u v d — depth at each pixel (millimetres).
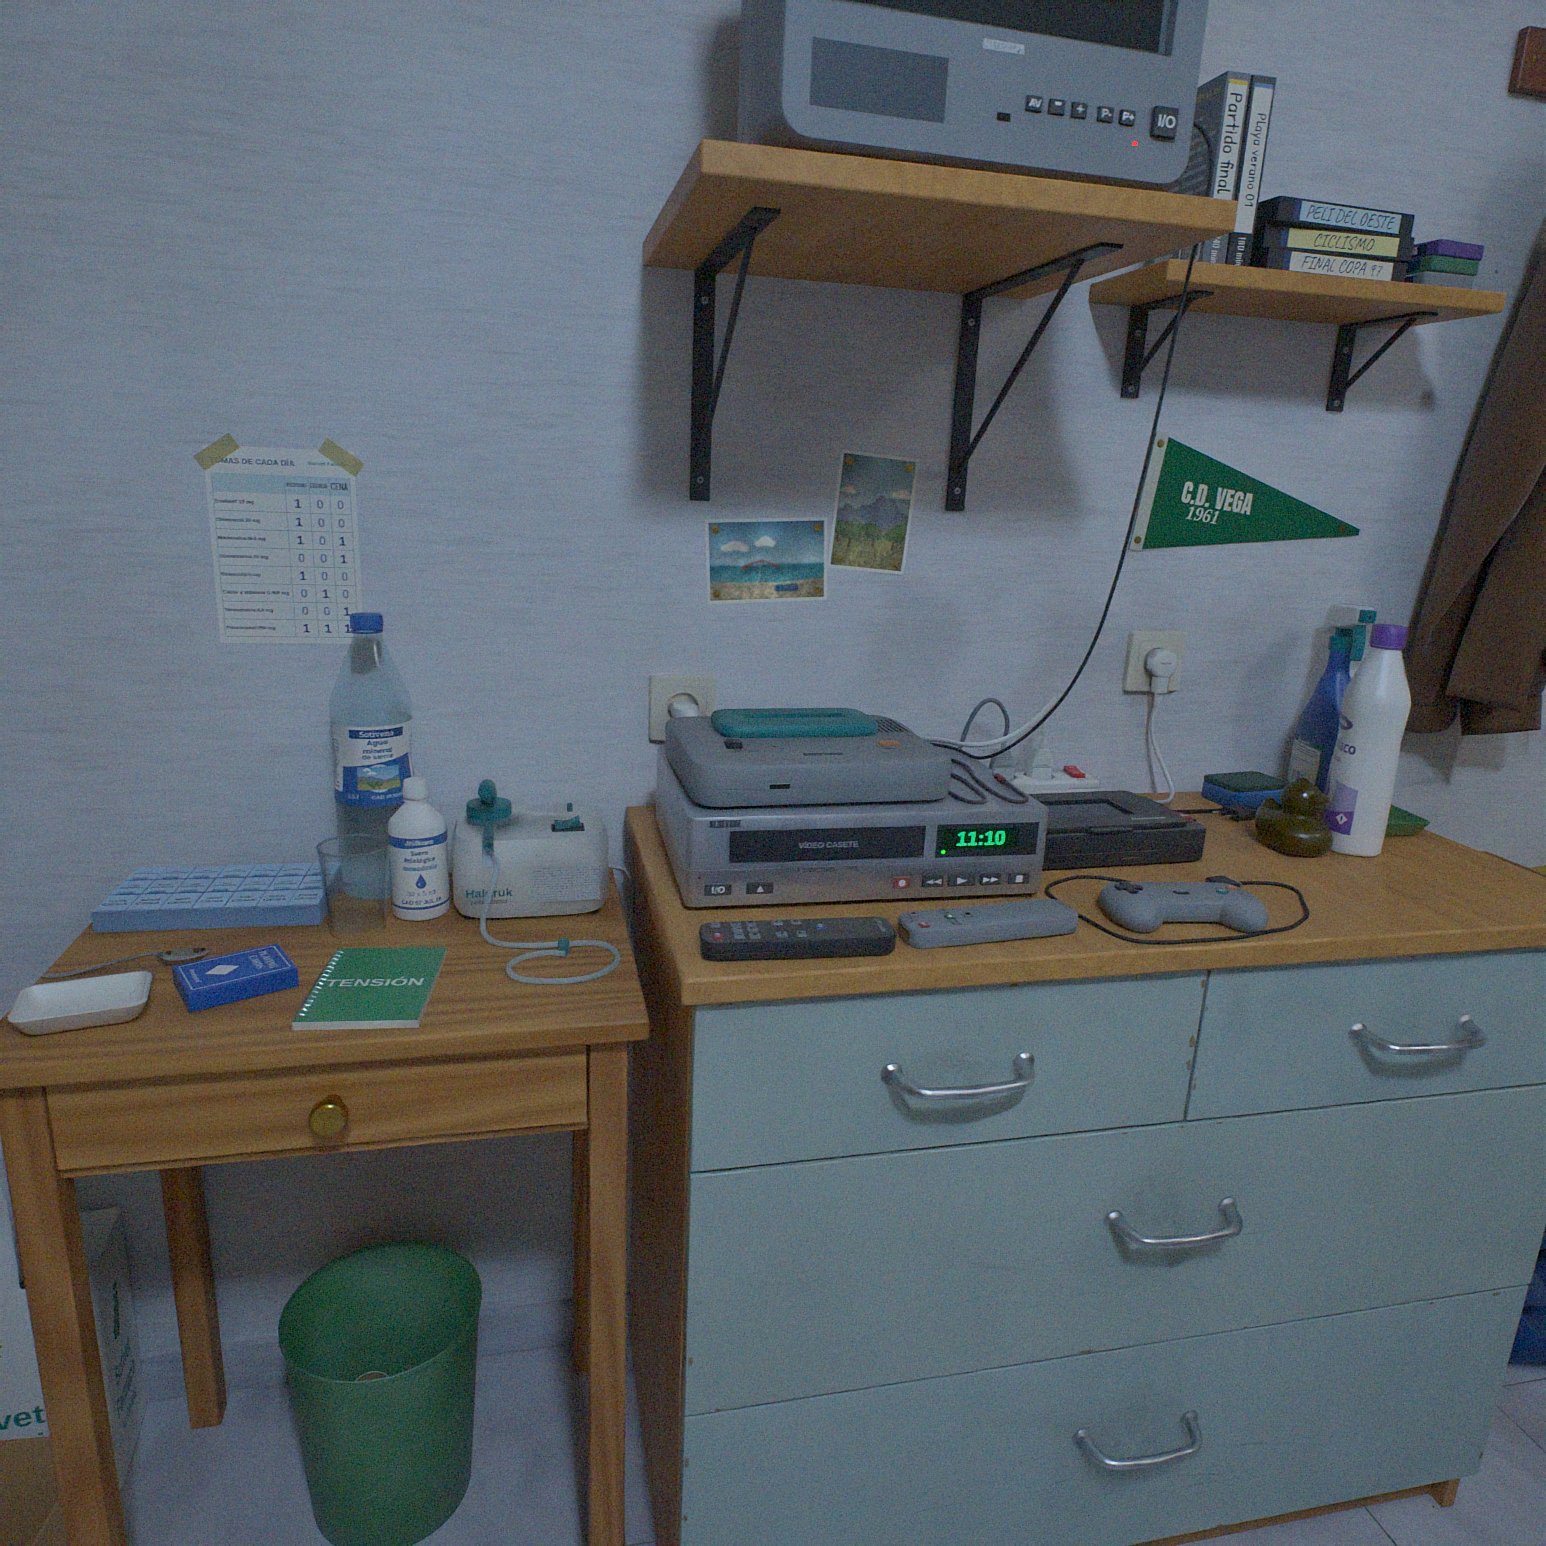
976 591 1373
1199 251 1181
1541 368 1327
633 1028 970
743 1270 977
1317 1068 1070
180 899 1126
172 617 1171
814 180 828
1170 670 1428
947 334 1279
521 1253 1477
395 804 1184
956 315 1275
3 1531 1198
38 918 1222
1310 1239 1129
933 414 1300
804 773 1007
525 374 1187
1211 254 1177
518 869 1153
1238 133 1148
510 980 1034
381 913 1173
